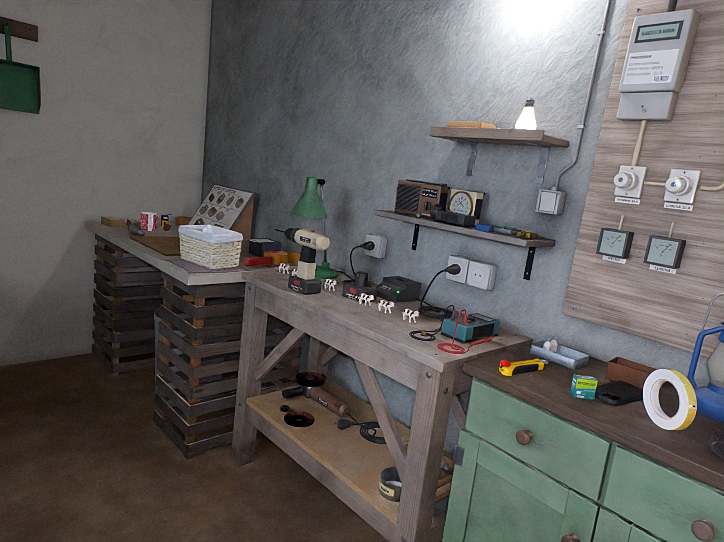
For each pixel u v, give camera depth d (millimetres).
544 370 1319
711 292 1254
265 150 2694
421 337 1460
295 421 1904
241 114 2855
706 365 1284
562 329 1546
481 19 1709
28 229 2676
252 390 2056
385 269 2081
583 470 1110
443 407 1353
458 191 1715
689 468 950
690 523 970
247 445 2102
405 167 1980
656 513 1010
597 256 1444
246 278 1969
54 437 2158
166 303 2211
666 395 1257
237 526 1769
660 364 1358
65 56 2621
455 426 1855
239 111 2869
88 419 2320
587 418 1081
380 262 2101
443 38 1825
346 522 1853
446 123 1829
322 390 2057
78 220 2820
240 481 2008
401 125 1986
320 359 2267
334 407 1973
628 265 1387
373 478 1620
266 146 2686
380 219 2091
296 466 2148
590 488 1101
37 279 2754
